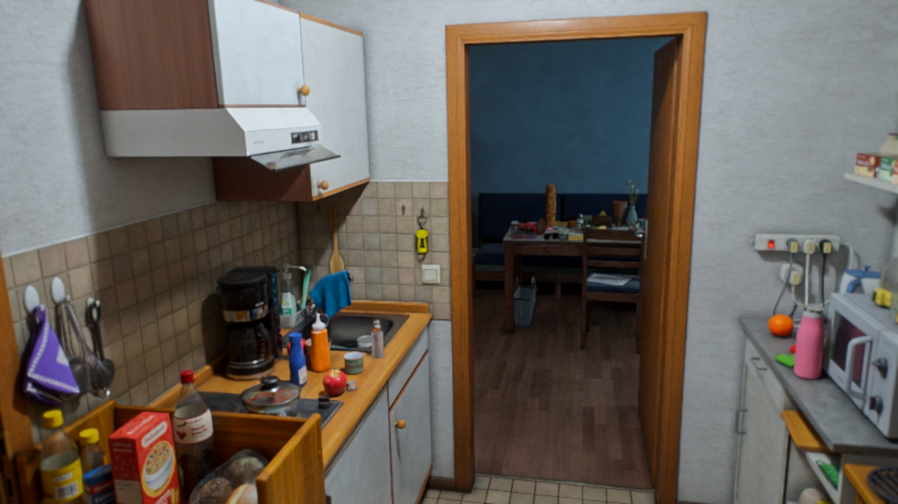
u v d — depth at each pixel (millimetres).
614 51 5917
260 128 1725
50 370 1503
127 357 1830
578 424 3625
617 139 6079
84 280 1666
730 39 2389
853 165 2399
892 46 2294
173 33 1623
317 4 2665
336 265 2885
